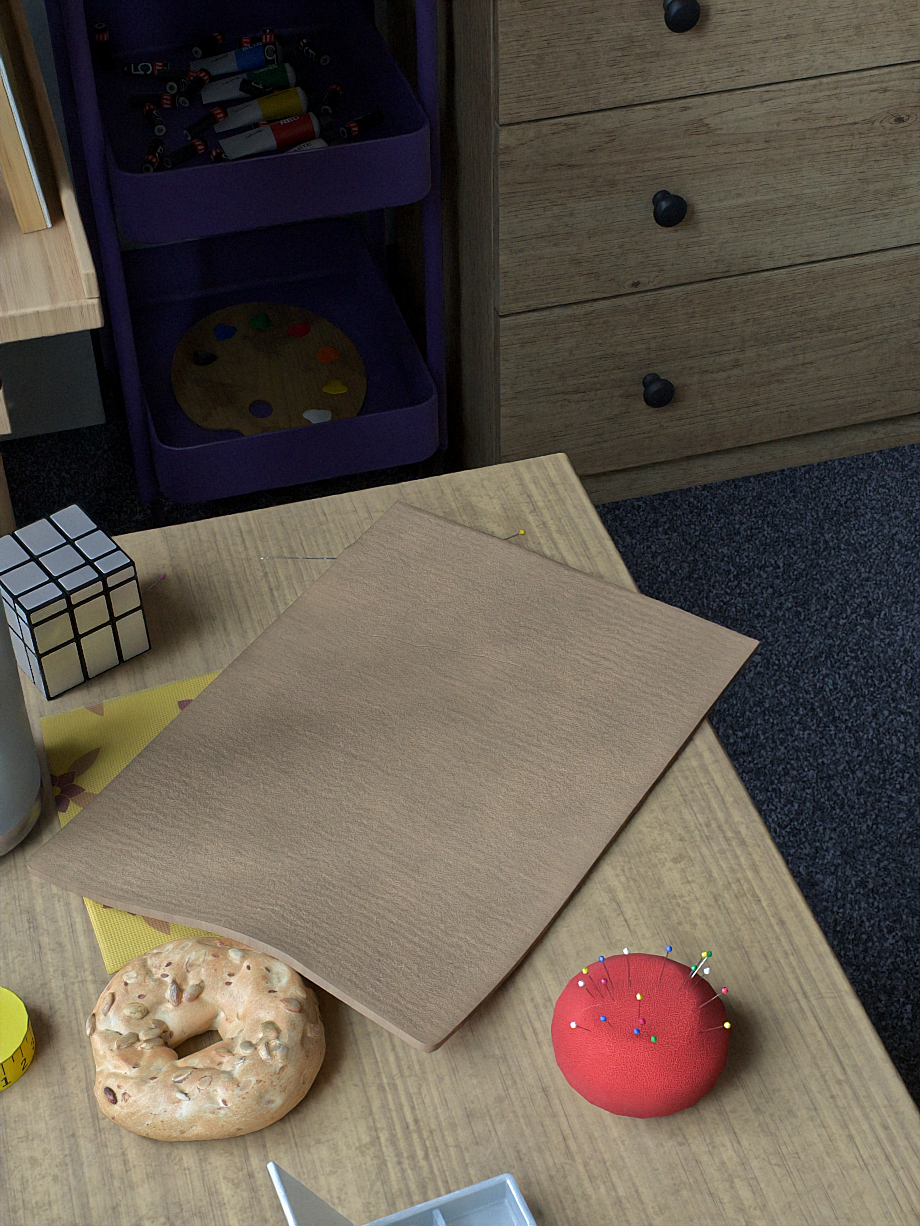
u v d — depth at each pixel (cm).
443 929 82.5
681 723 92.0
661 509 222.1
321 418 215.4
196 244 231.2
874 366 216.7
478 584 99.5
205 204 184.1
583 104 185.6
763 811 188.1
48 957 82.9
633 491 223.0
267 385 220.7
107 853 86.0
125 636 95.1
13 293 109.9
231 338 227.7
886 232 205.3
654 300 202.6
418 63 188.3
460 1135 76.2
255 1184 74.7
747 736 195.5
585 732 91.6
